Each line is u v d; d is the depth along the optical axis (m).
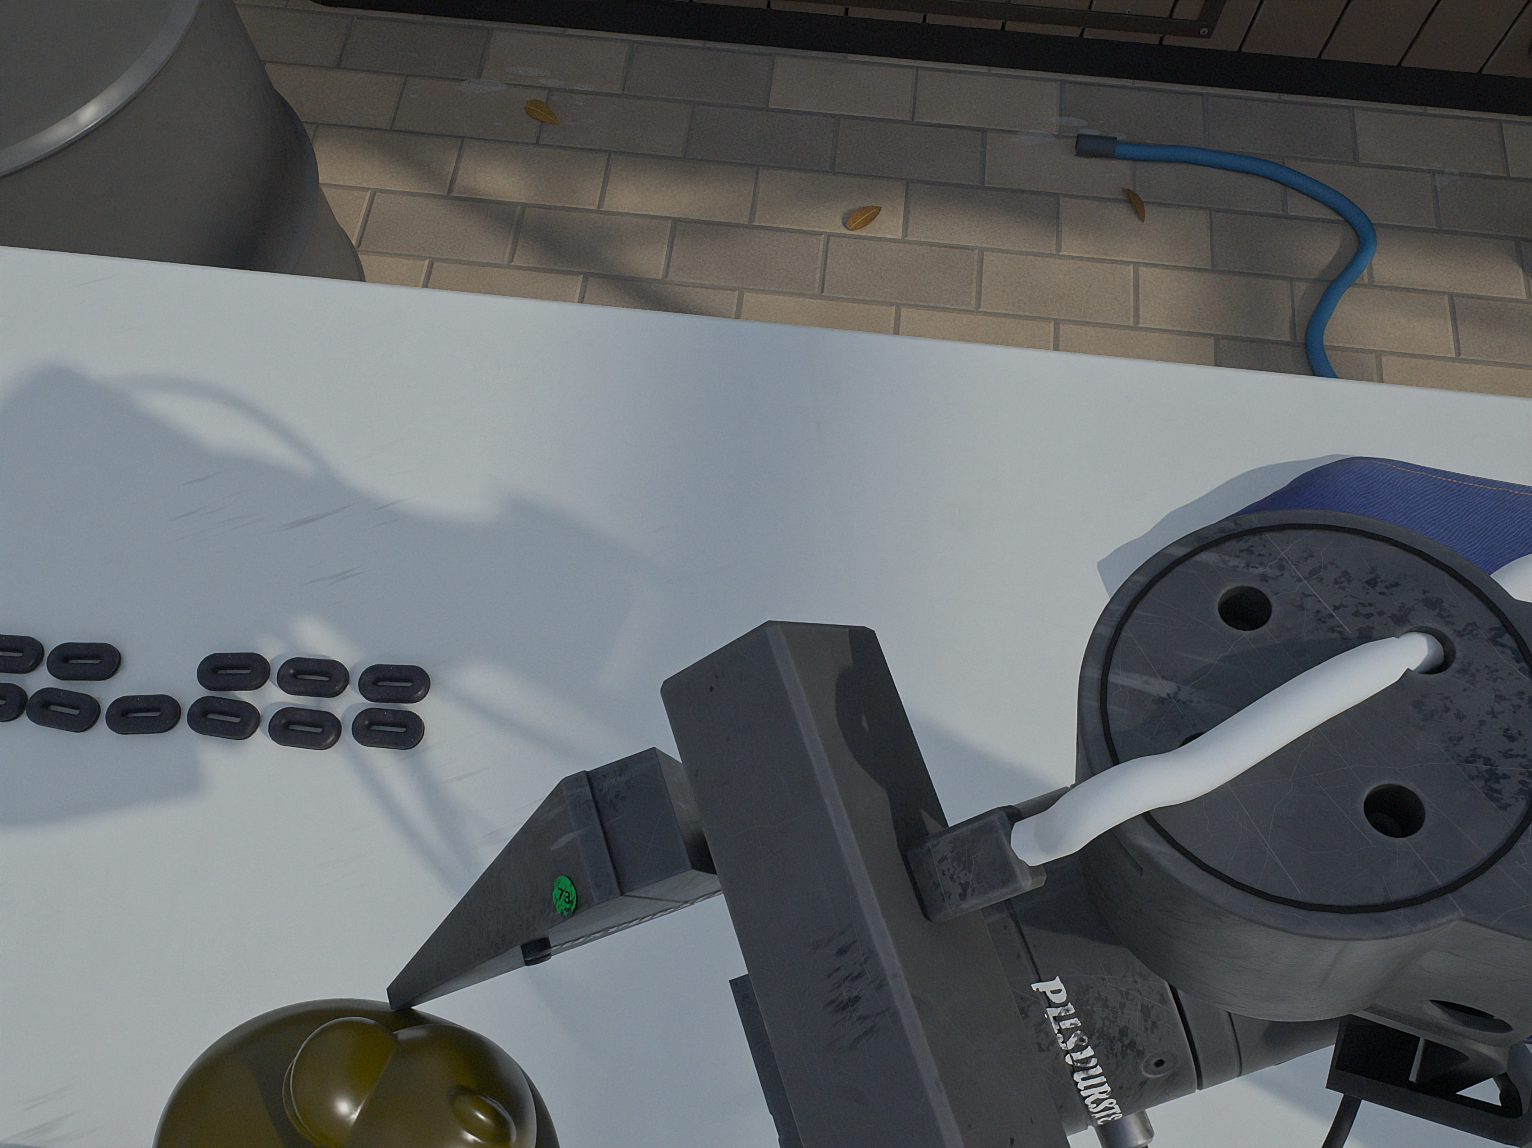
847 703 0.189
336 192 1.619
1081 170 1.645
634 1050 0.518
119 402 0.639
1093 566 0.607
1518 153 1.664
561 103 1.682
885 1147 0.167
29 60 0.947
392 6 1.733
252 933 0.535
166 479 0.621
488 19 1.735
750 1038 0.218
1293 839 0.153
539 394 0.643
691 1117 0.508
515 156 1.646
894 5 1.625
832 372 0.650
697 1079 0.514
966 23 1.643
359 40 1.724
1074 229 1.607
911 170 1.643
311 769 0.564
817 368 0.651
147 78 1.028
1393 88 1.670
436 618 0.593
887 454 0.631
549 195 1.621
